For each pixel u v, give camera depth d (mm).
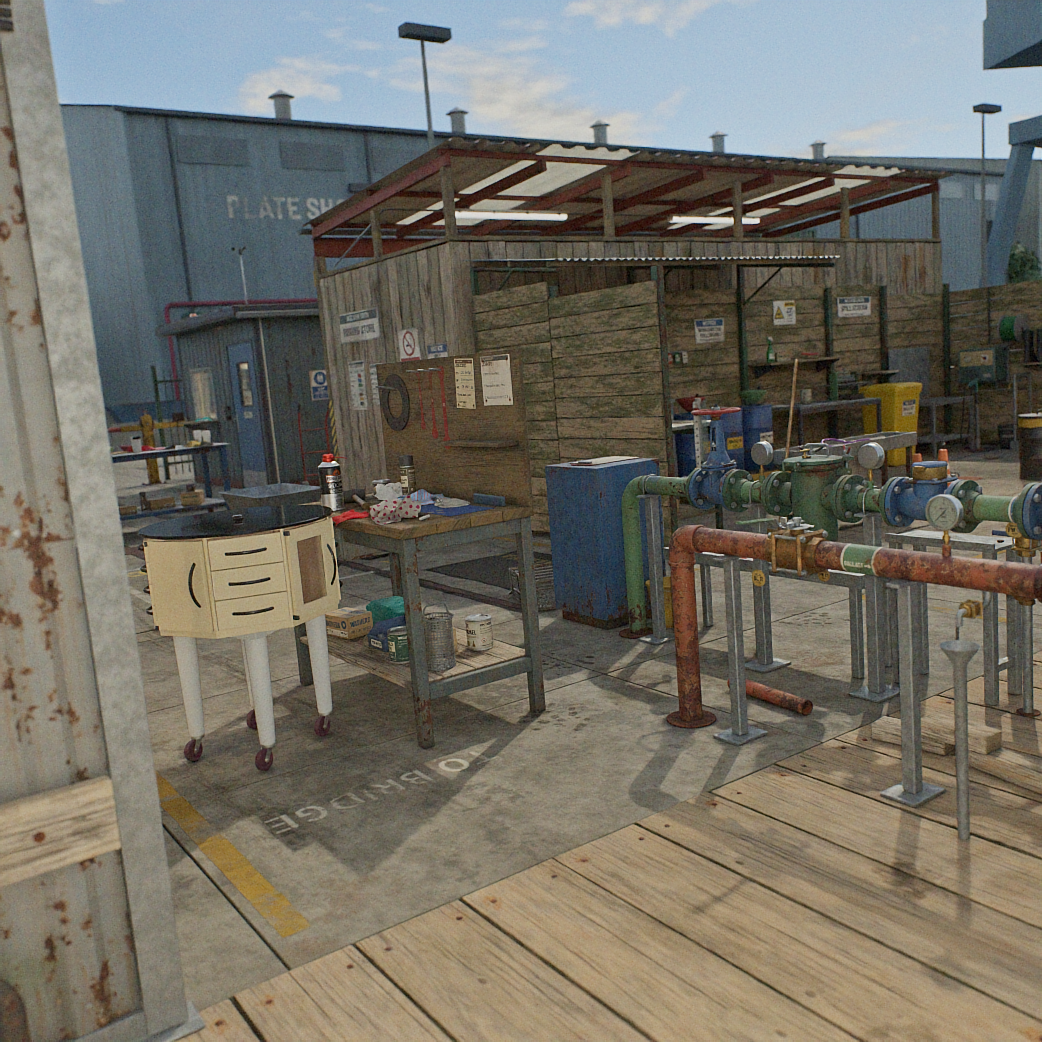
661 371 6824
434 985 2323
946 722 3325
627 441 7180
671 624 5193
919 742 3056
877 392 10897
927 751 3396
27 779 2049
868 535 3882
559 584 5509
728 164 10374
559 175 9887
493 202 10783
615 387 7199
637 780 3353
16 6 1922
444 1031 2177
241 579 3540
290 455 13658
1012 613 3812
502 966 2375
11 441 1973
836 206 13420
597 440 7455
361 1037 2164
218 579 3515
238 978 2418
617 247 9554
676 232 13304
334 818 3254
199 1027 2236
